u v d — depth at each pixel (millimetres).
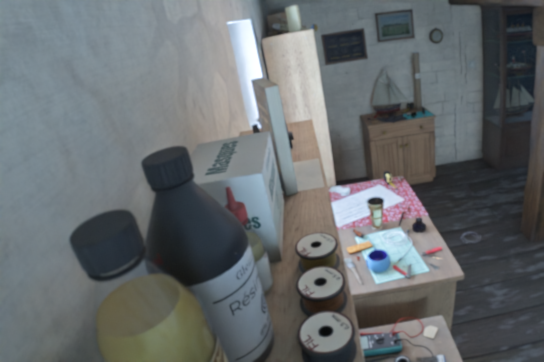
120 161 343
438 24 3522
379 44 3646
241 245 272
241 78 2034
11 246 192
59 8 267
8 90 206
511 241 2736
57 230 238
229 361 288
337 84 3850
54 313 216
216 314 265
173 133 508
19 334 181
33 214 215
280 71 2109
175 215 250
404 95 3874
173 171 243
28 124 220
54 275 226
